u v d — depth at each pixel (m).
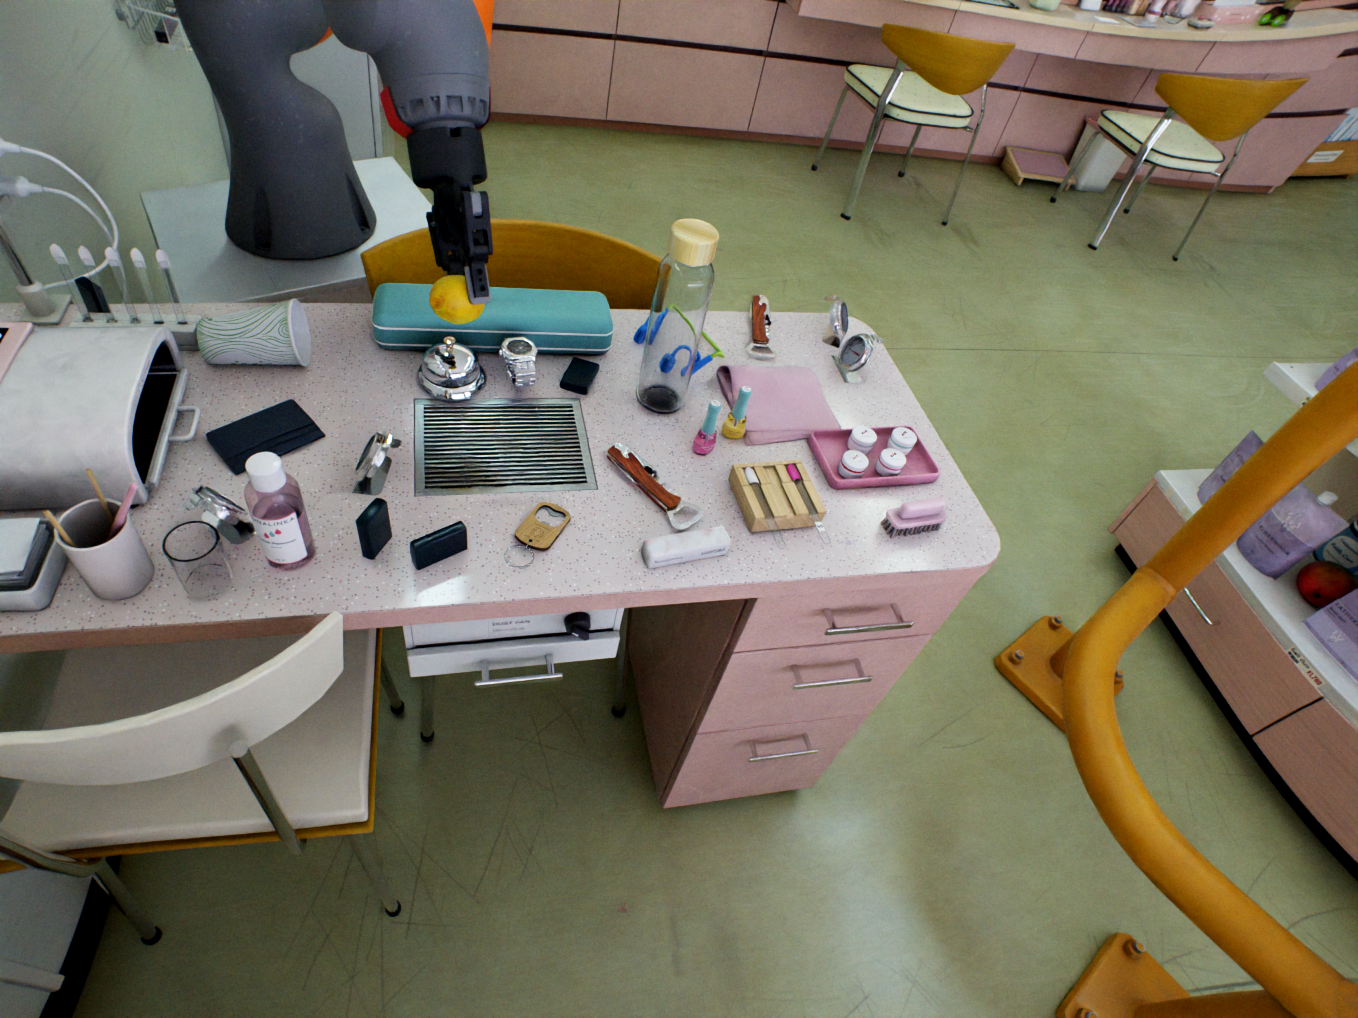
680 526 0.853
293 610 0.720
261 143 1.108
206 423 0.853
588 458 0.912
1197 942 1.384
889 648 1.039
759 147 3.375
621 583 0.799
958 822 1.471
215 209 1.284
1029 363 2.578
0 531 0.670
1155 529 1.855
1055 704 1.647
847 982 1.255
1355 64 3.705
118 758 0.619
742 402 0.930
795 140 3.451
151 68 1.505
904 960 1.291
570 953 1.223
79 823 0.822
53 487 0.720
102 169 1.268
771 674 1.030
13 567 0.651
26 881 0.974
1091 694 1.225
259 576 0.737
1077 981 1.298
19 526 0.677
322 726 0.942
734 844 1.379
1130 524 1.929
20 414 0.703
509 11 2.812
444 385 0.927
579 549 0.820
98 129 1.263
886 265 2.859
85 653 0.949
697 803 1.371
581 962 1.217
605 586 0.793
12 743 0.559
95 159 1.245
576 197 2.822
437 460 0.963
